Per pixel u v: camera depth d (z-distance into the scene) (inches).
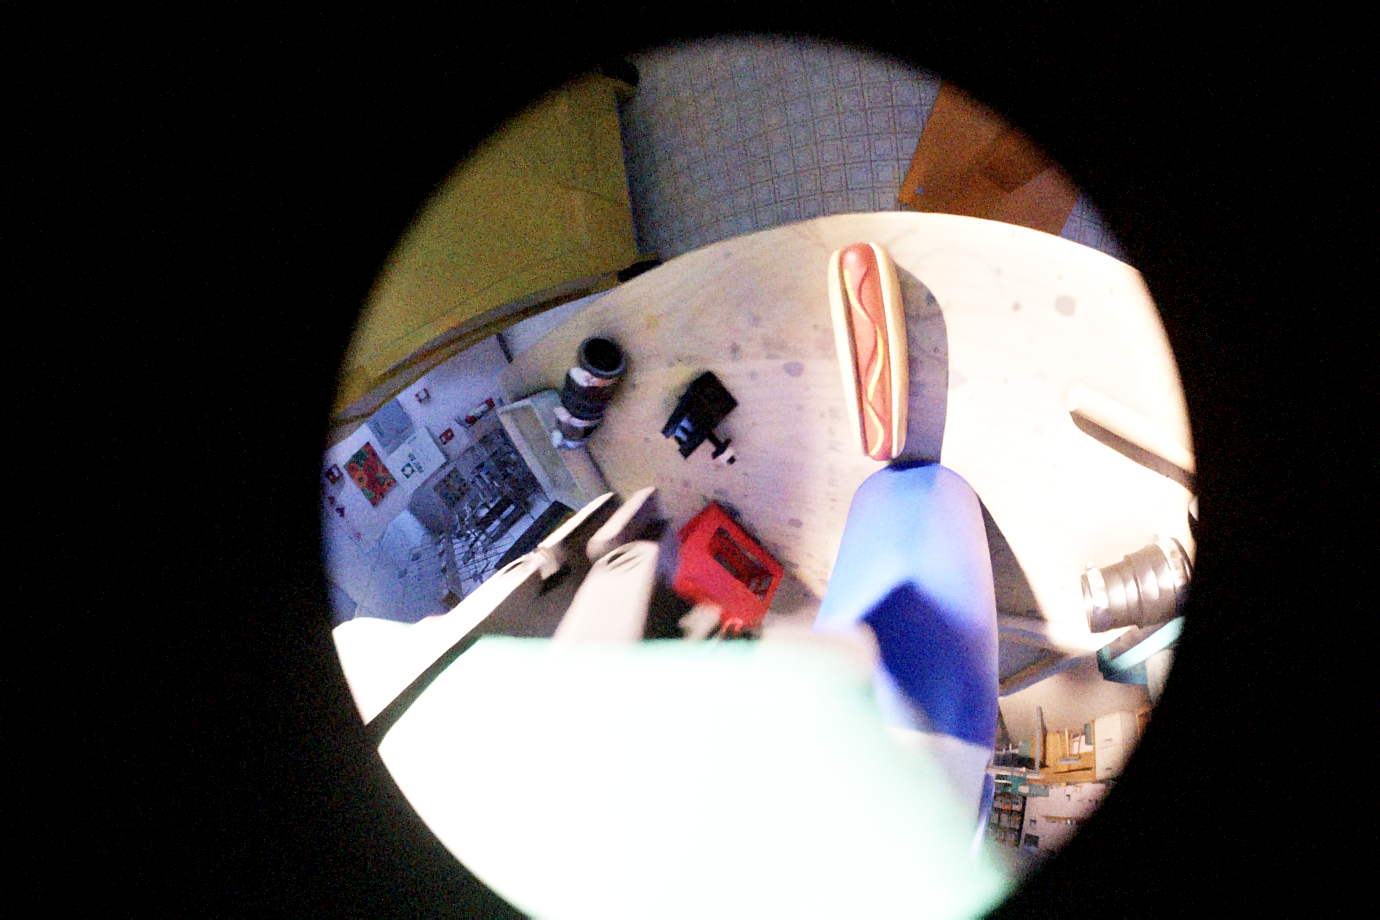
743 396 9.68
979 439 6.39
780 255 5.80
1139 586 3.18
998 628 9.66
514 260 14.64
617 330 9.96
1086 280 2.24
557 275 19.16
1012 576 8.45
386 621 28.98
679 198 24.52
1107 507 4.52
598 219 19.78
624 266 26.23
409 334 8.45
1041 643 8.64
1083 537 5.60
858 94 9.66
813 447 9.77
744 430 10.78
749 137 16.59
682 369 10.04
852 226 4.56
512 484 144.60
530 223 13.96
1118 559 4.82
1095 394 3.19
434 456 51.95
